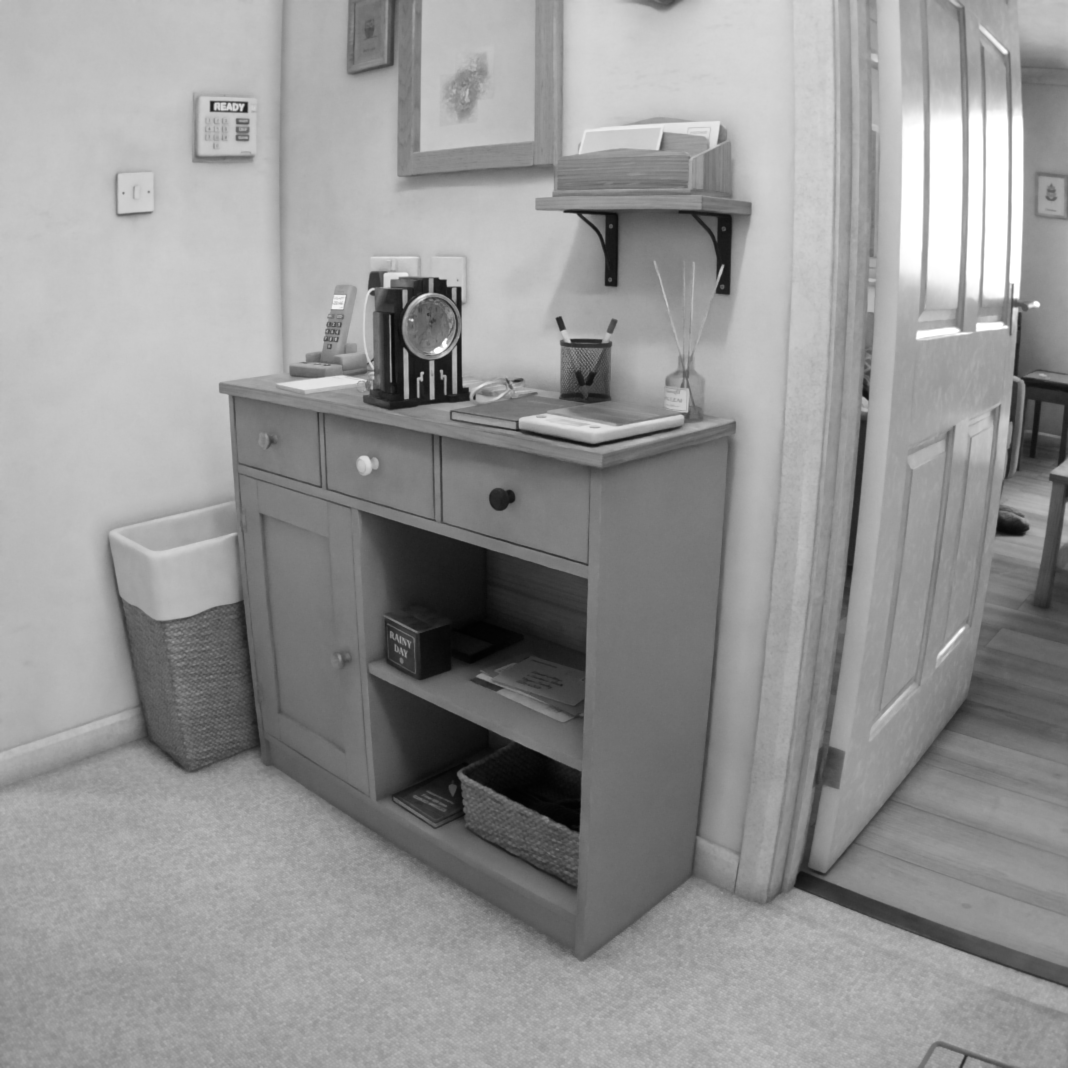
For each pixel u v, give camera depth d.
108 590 1.969
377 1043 1.243
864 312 1.353
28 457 1.771
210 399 2.073
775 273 1.328
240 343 2.099
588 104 1.473
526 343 1.678
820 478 1.351
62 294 1.751
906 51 1.238
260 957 1.409
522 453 1.289
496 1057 1.226
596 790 1.347
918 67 1.285
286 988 1.344
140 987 1.303
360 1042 1.243
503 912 1.555
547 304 1.626
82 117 1.679
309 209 2.017
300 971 1.385
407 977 1.389
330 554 1.661
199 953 1.402
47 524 1.832
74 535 1.885
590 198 1.352
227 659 1.965
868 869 1.640
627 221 1.478
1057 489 2.774
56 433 1.809
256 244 2.070
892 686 1.685
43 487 1.810
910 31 1.244
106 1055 1.147
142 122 1.783
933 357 1.511
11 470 1.748
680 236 1.420
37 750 1.876
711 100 1.325
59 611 1.886
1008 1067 0.982
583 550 1.253
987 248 1.718
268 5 1.922
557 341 1.629
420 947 1.461
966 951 1.383
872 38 4.175
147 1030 1.213
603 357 1.470
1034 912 1.458
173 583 1.817
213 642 1.928
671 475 1.322
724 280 1.383
